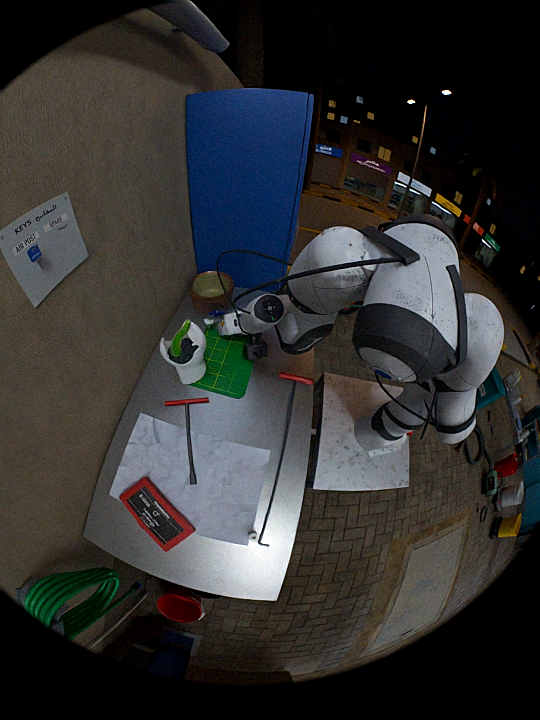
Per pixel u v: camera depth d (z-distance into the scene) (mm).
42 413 249
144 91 180
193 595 446
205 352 708
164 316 765
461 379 138
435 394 195
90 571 164
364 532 798
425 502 821
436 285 112
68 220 237
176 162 498
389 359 139
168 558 277
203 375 649
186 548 307
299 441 522
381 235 166
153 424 533
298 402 602
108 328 455
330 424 566
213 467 469
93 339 404
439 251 116
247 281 962
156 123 305
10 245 134
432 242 121
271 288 965
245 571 269
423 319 114
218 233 785
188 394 606
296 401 605
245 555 305
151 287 626
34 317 225
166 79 191
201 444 509
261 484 443
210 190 633
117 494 377
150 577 552
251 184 592
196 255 895
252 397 611
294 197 600
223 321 639
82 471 346
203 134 444
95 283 374
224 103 335
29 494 153
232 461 483
